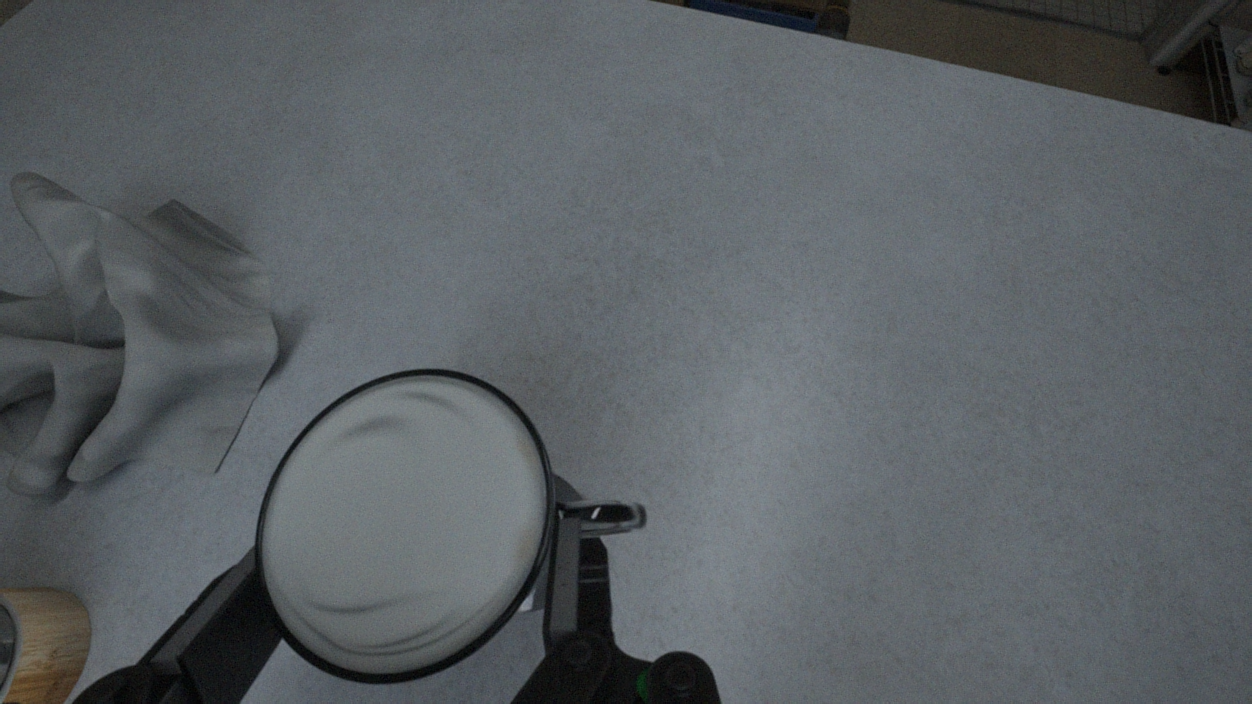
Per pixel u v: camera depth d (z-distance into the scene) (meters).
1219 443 0.269
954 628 0.237
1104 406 0.279
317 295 0.321
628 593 0.247
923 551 0.251
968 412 0.280
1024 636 0.235
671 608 0.244
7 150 0.382
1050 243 0.323
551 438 0.280
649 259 0.326
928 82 0.385
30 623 0.223
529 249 0.331
